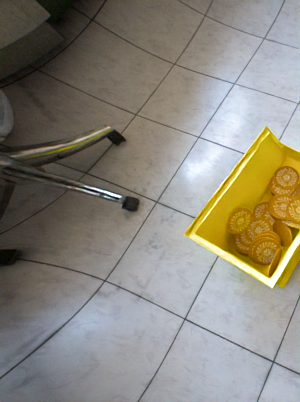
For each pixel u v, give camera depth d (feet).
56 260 2.895
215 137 3.411
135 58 3.884
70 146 2.972
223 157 3.304
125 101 3.638
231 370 2.490
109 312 2.694
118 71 3.799
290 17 4.169
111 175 3.247
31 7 3.549
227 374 2.479
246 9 4.227
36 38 3.744
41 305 2.751
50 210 3.091
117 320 2.666
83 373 2.540
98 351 2.585
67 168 3.277
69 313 2.711
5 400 2.542
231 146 3.359
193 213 3.051
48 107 3.551
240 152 3.331
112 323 2.658
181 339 2.591
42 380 2.555
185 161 3.295
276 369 2.487
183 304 2.706
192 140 3.402
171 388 2.453
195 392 2.435
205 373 2.485
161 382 2.472
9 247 2.955
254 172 2.568
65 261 2.888
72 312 2.712
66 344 2.624
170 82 3.756
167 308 2.695
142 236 2.967
